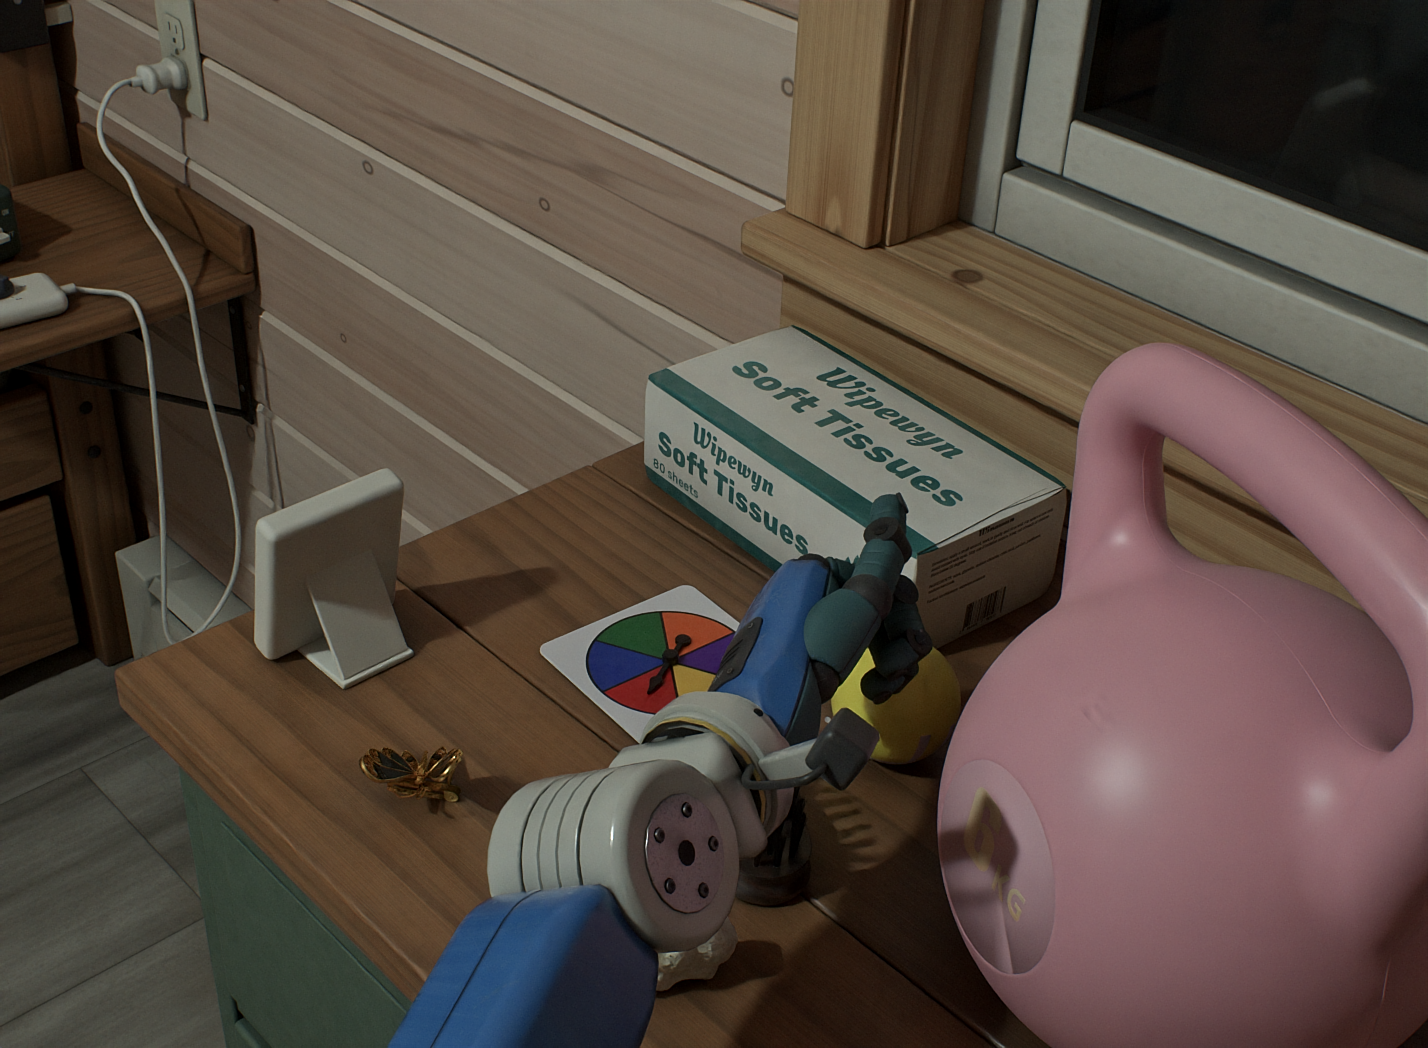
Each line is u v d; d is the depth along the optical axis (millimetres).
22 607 2158
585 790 645
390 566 948
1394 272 937
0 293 1619
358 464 1741
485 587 995
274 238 1698
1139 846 634
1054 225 1082
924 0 1021
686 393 1037
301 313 1714
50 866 1988
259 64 1598
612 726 902
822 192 1103
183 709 900
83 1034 1800
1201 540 985
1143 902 633
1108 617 689
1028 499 959
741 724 695
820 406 1031
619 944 615
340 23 1473
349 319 1647
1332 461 607
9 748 2144
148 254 1765
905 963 780
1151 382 680
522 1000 580
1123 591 703
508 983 586
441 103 1406
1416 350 935
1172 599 684
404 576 1000
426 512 1673
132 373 2086
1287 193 971
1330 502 599
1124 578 715
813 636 742
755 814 685
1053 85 1055
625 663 940
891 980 772
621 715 905
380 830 835
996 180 1103
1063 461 1039
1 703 2211
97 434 2108
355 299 1625
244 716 897
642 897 622
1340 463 606
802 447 993
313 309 1692
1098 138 1045
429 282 1518
